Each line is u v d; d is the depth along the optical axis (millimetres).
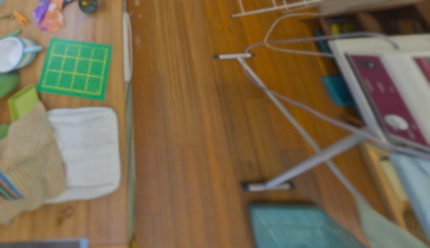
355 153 1054
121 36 496
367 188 994
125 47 712
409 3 811
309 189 999
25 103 432
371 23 966
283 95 1181
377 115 436
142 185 1026
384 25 959
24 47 436
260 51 1294
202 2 1455
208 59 1282
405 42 500
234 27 1367
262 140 1091
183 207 985
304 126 1112
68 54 478
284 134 1100
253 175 1029
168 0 1470
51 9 512
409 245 366
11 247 342
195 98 1189
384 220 405
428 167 371
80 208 362
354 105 1102
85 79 453
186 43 1331
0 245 343
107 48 481
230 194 1000
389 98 401
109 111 413
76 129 396
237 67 1256
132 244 424
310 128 1108
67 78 455
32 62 476
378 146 965
